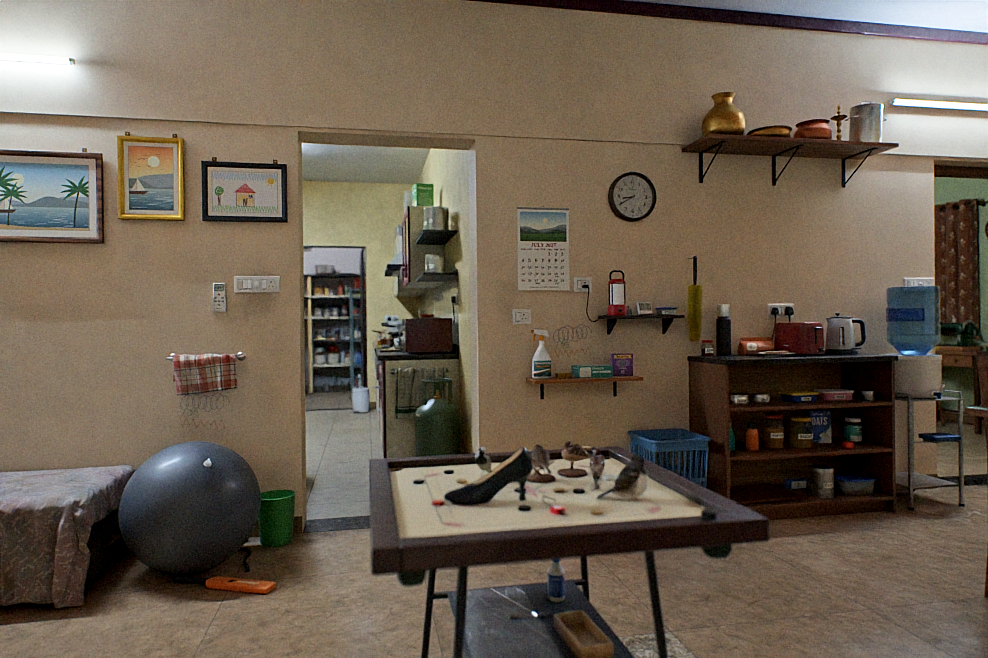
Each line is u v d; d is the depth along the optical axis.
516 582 2.700
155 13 3.221
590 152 3.684
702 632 2.251
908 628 2.269
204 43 3.266
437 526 1.450
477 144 3.555
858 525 3.402
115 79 3.185
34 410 3.128
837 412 3.991
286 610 2.462
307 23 3.364
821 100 3.964
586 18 3.665
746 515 1.434
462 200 4.585
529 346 3.614
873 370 3.740
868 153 3.802
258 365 3.330
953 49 4.151
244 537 2.834
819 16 3.918
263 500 3.150
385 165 7.441
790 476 3.927
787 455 3.485
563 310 3.653
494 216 3.574
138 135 3.218
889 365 3.626
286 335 3.357
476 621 1.764
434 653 2.128
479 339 3.558
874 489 3.745
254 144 3.325
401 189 8.417
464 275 4.534
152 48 3.218
